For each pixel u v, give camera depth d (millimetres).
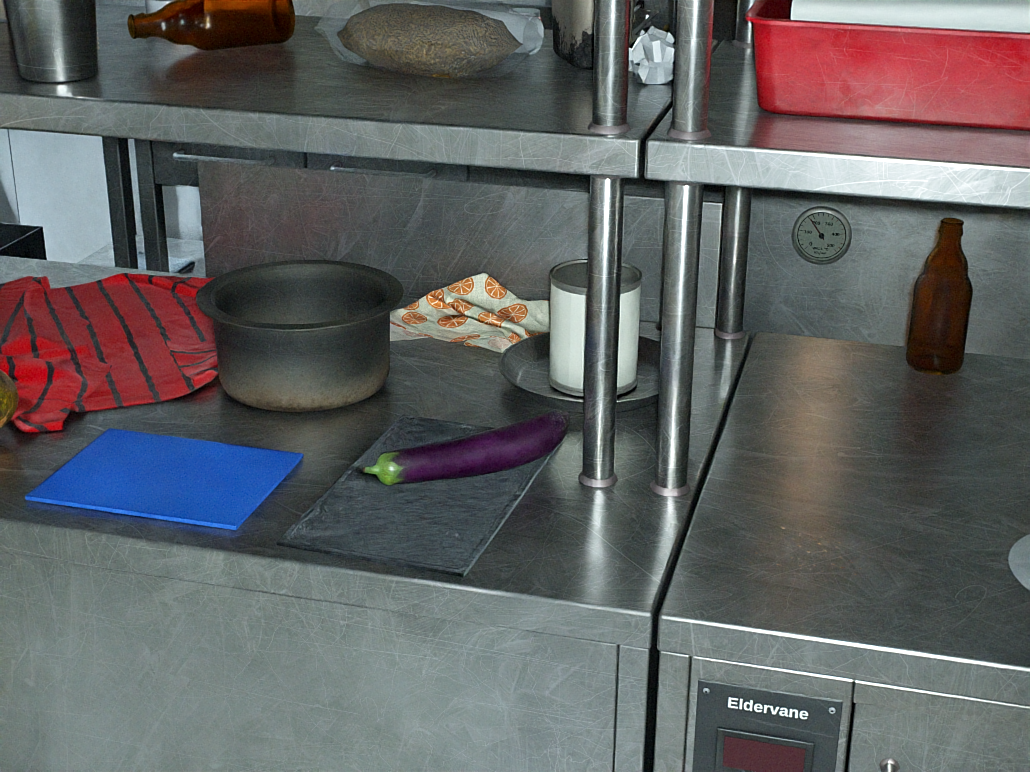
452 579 1368
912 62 1409
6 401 1604
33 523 1457
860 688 1297
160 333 1905
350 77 1604
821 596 1348
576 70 1648
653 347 1837
